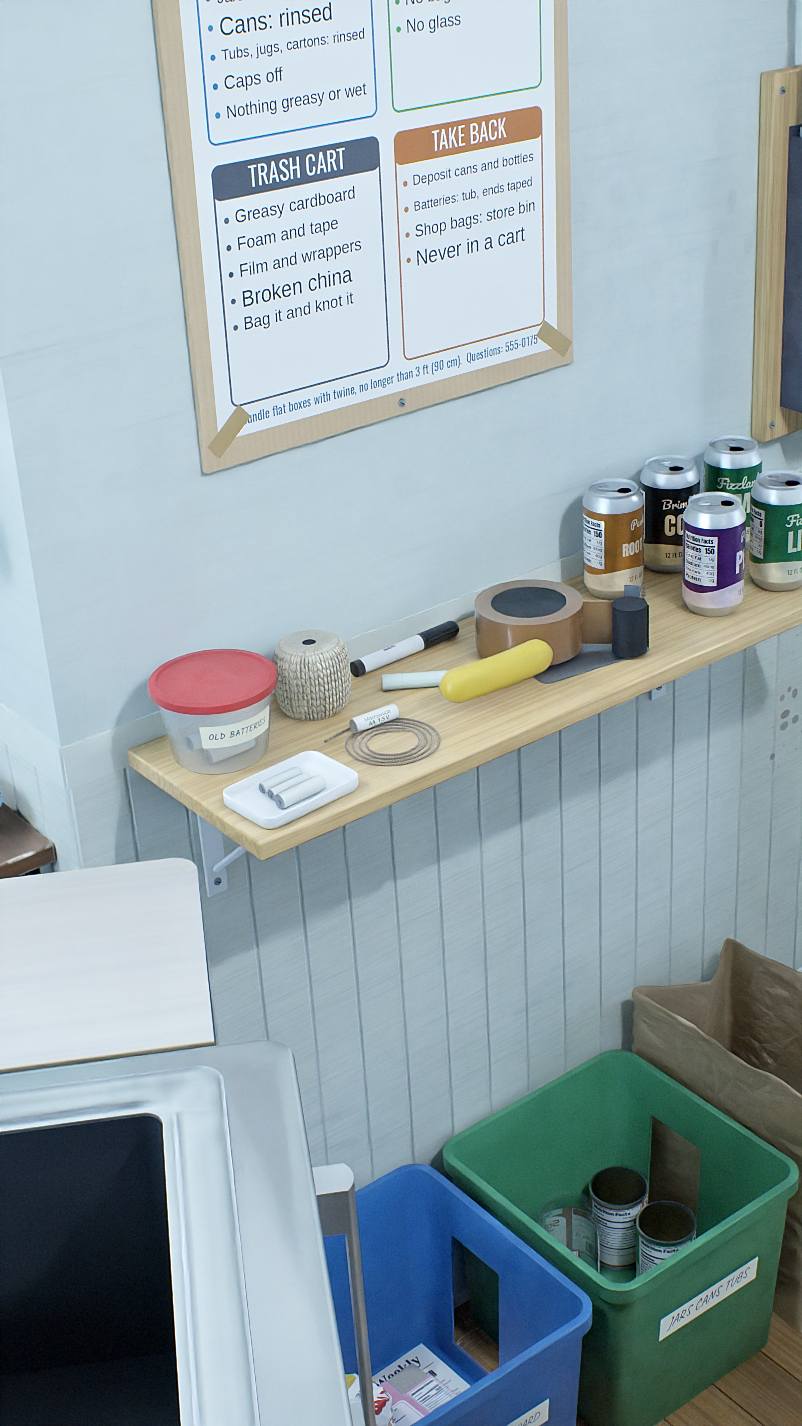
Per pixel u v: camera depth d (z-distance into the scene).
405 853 2.113
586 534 2.037
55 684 1.751
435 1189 2.247
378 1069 2.211
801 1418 2.238
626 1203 2.504
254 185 1.685
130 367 1.683
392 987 2.176
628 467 2.121
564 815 2.257
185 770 1.779
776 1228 2.233
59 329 1.626
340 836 2.042
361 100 1.722
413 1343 2.367
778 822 2.535
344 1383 1.047
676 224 2.036
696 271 2.080
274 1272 1.126
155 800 1.868
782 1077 2.518
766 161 2.068
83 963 1.420
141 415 1.707
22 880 1.527
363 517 1.909
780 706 2.447
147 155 1.620
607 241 1.983
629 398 2.084
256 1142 1.230
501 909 2.246
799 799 2.546
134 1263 1.293
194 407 1.739
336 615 1.932
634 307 2.040
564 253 1.940
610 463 2.101
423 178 1.796
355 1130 2.224
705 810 2.429
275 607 1.880
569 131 1.887
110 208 1.616
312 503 1.863
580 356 2.016
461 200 1.833
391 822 2.084
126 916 1.473
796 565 2.037
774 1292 2.301
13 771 1.898
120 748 1.819
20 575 1.721
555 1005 2.374
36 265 1.592
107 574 1.744
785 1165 2.230
